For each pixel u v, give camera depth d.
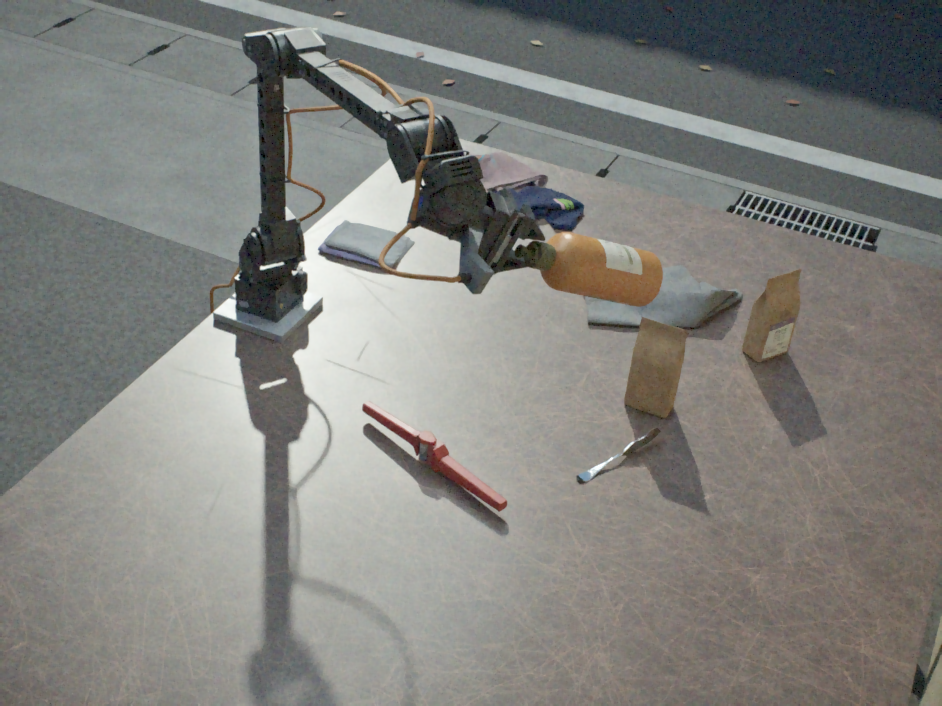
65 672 1.632
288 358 2.201
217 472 1.955
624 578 1.832
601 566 1.848
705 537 1.911
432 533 1.880
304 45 1.850
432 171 1.542
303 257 2.186
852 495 2.010
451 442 2.049
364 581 1.794
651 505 1.960
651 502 1.966
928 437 2.142
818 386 2.238
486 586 1.801
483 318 2.338
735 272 2.526
